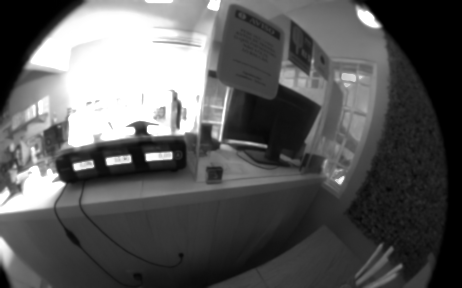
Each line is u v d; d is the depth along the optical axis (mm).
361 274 183
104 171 264
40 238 150
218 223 456
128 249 357
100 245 297
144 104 1167
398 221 222
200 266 615
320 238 468
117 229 298
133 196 259
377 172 353
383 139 290
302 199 672
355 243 493
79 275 314
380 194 344
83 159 221
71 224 215
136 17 432
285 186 467
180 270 564
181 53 1284
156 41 954
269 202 521
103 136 293
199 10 548
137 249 371
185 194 306
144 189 288
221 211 426
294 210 702
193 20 743
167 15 564
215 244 534
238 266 864
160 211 329
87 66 712
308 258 380
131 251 365
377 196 369
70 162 201
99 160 246
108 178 301
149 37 840
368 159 413
